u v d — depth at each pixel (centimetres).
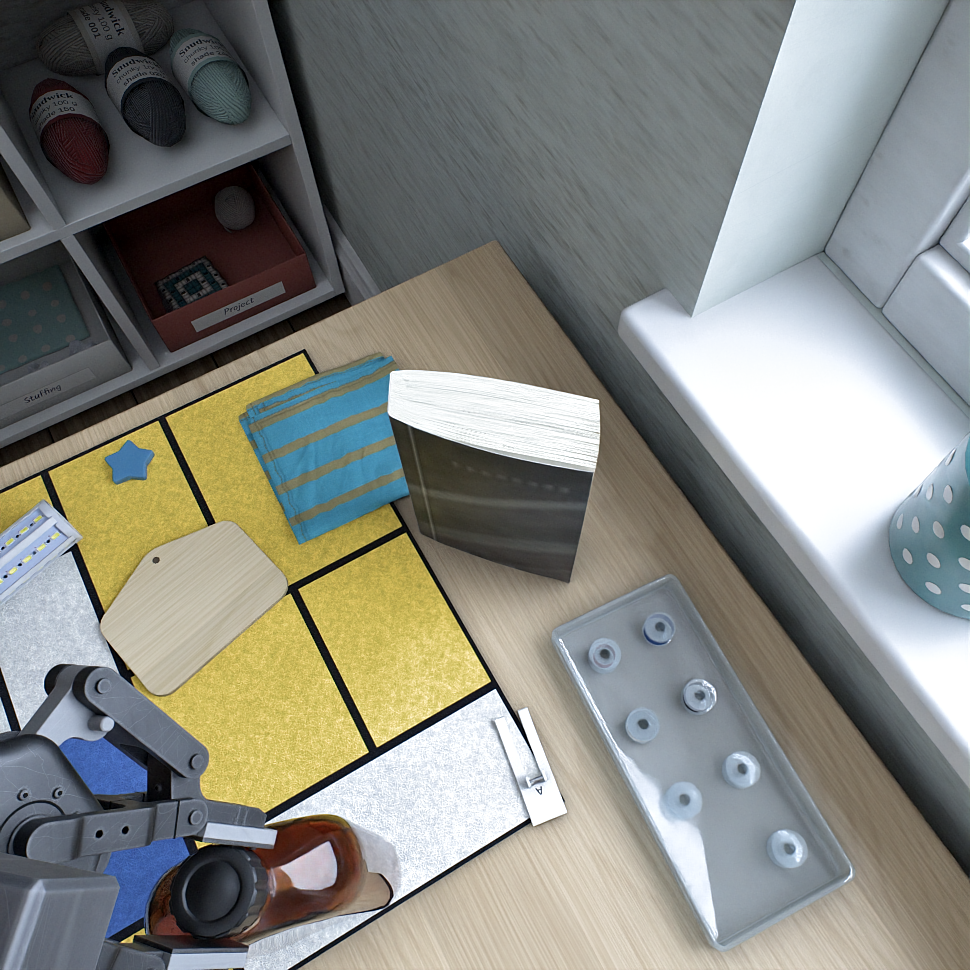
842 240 54.6
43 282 153.6
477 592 59.2
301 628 58.0
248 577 59.0
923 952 49.9
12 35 125.3
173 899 32.0
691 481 66.7
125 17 122.3
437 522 57.0
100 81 127.2
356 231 134.9
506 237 77.7
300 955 50.1
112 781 54.2
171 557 59.8
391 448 63.4
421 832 52.6
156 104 114.6
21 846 25.9
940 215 47.3
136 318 150.3
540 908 51.1
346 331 68.4
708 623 58.0
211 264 152.7
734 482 52.4
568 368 66.5
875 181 50.0
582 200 60.9
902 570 47.0
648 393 66.2
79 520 61.6
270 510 61.7
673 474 69.1
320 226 139.0
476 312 68.9
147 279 154.2
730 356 53.8
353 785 53.8
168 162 120.5
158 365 146.5
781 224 51.0
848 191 52.0
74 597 59.3
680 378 53.2
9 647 57.9
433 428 44.7
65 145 112.1
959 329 49.6
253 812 34.0
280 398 65.1
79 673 28.8
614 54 49.1
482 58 64.8
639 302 55.7
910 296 51.7
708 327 54.7
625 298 62.1
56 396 142.7
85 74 125.2
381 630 57.9
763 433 51.5
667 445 67.5
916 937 50.2
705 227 48.9
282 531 61.0
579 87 54.2
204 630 57.6
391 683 56.4
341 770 54.2
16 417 142.1
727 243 49.4
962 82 42.4
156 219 158.2
